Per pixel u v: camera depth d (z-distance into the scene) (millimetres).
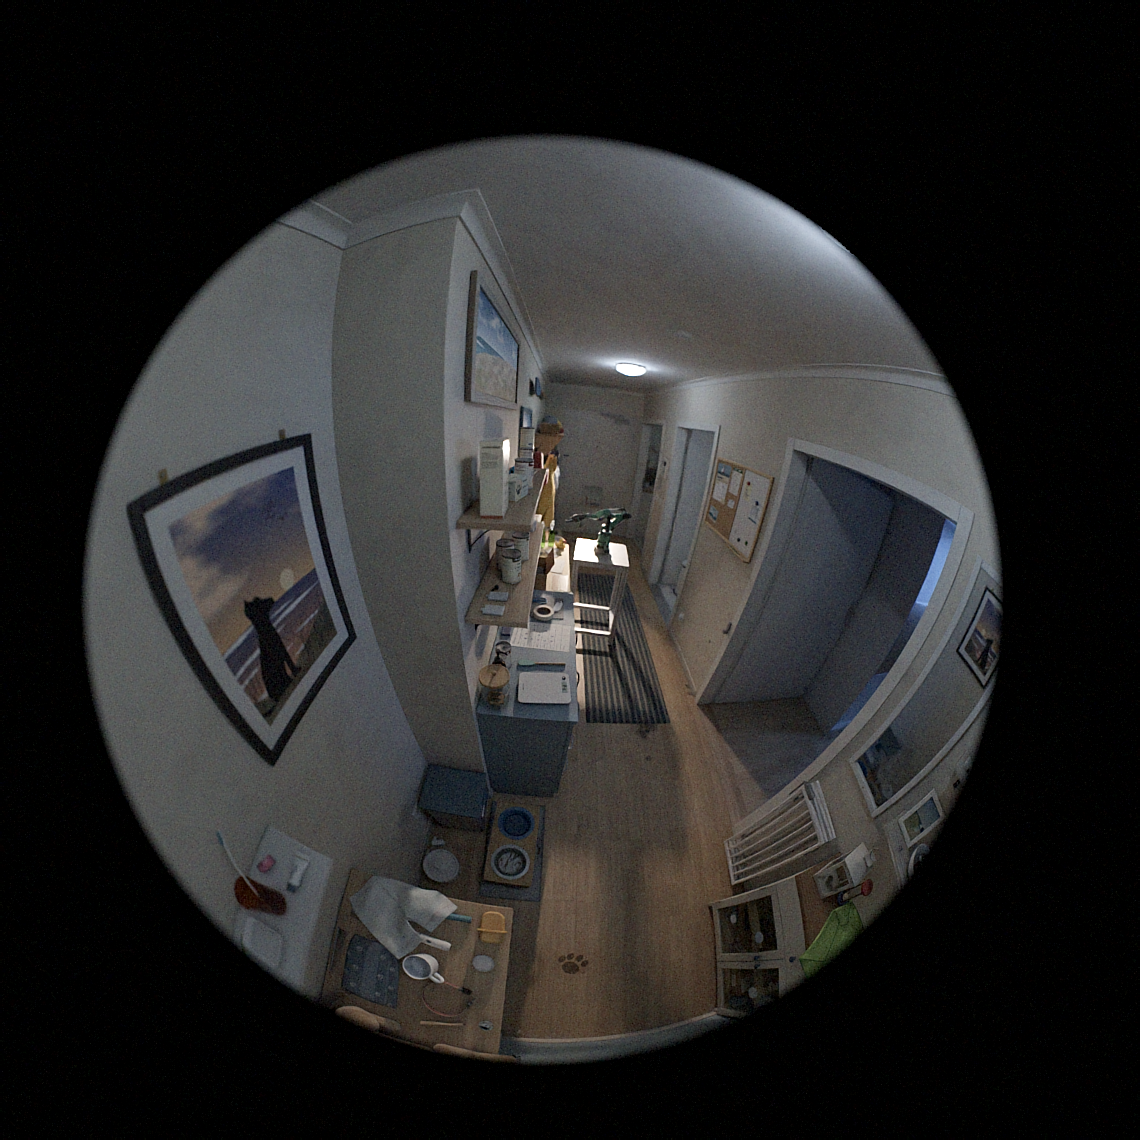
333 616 705
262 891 230
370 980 281
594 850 1344
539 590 1975
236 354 228
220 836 196
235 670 370
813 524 1384
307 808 521
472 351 620
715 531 2160
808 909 389
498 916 569
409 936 458
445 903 590
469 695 1076
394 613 895
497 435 1167
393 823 985
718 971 531
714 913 854
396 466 655
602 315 1100
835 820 650
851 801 611
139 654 158
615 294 828
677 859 1246
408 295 422
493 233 421
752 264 344
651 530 3900
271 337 287
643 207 262
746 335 865
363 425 596
